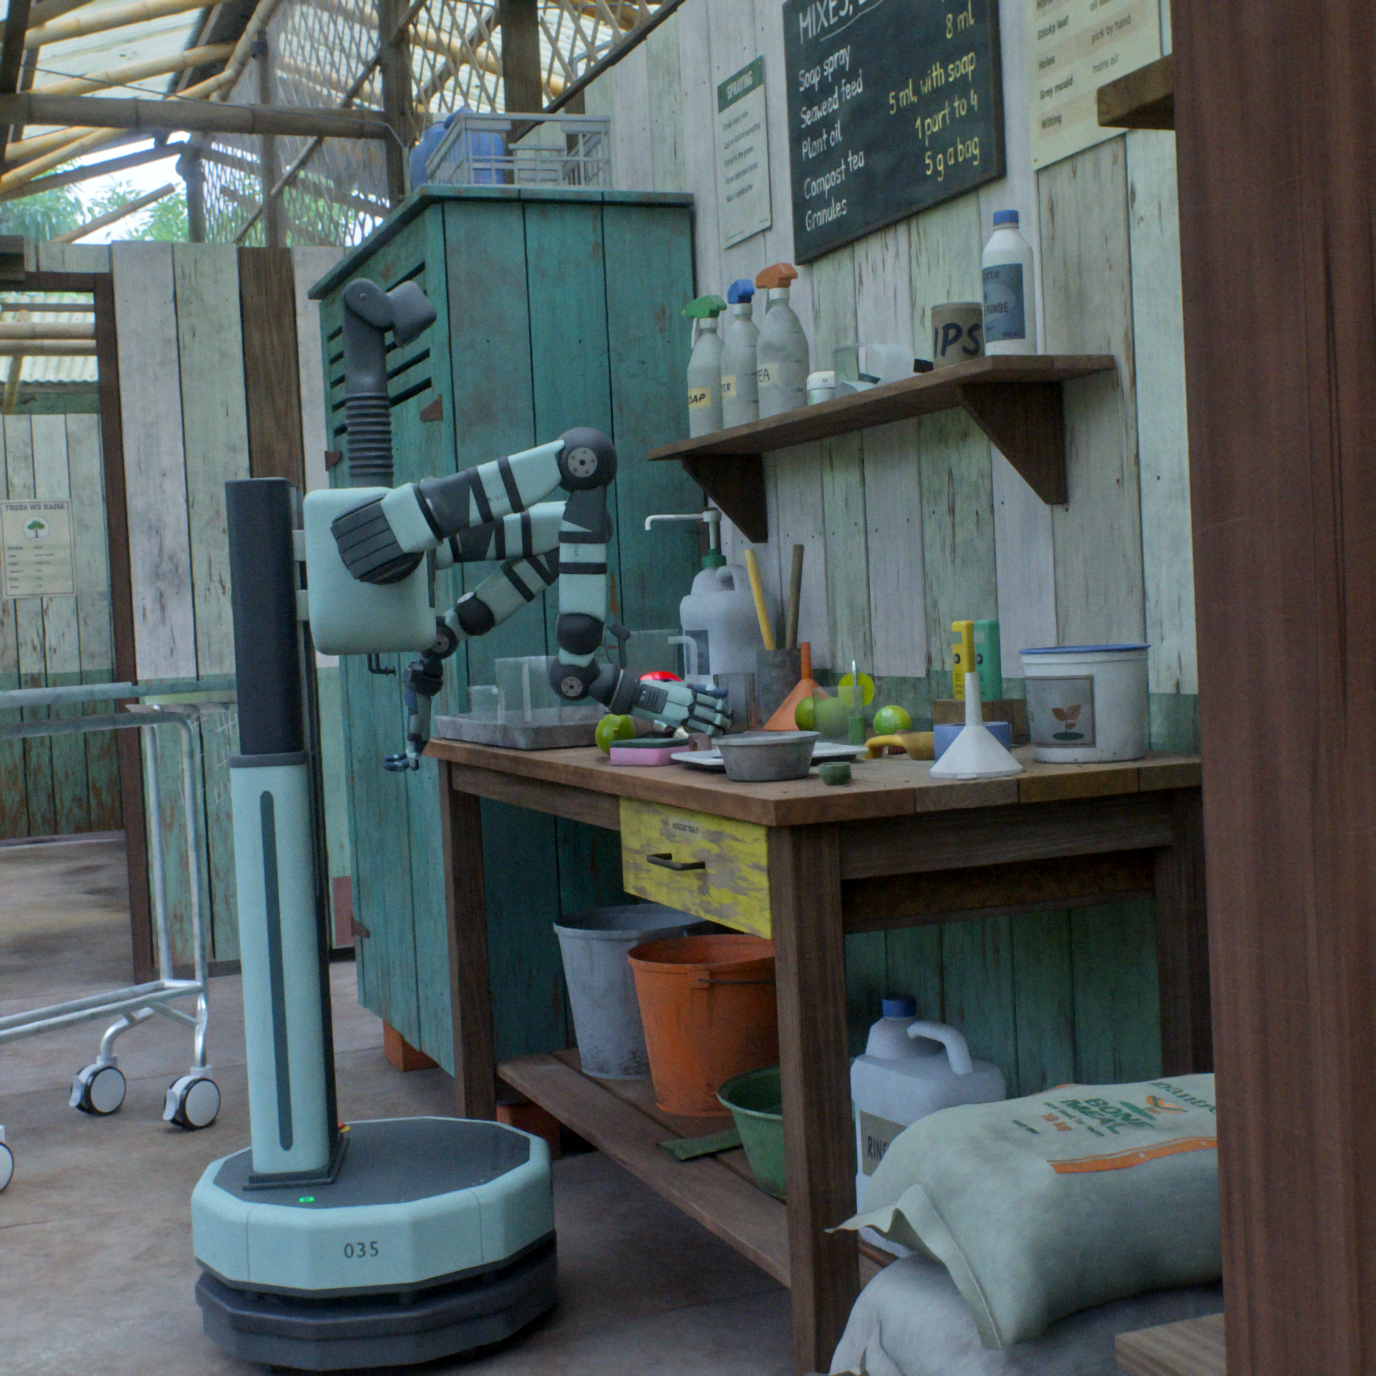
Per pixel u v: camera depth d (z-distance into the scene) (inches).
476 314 143.00
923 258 116.59
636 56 158.99
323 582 106.47
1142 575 97.99
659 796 93.85
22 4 197.02
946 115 111.70
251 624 107.98
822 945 83.40
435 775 151.52
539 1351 108.27
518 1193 107.81
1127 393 97.96
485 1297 105.61
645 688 105.41
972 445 112.54
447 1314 104.29
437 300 142.04
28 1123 166.08
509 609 121.83
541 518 120.48
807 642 125.69
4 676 392.42
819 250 128.13
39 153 369.82
